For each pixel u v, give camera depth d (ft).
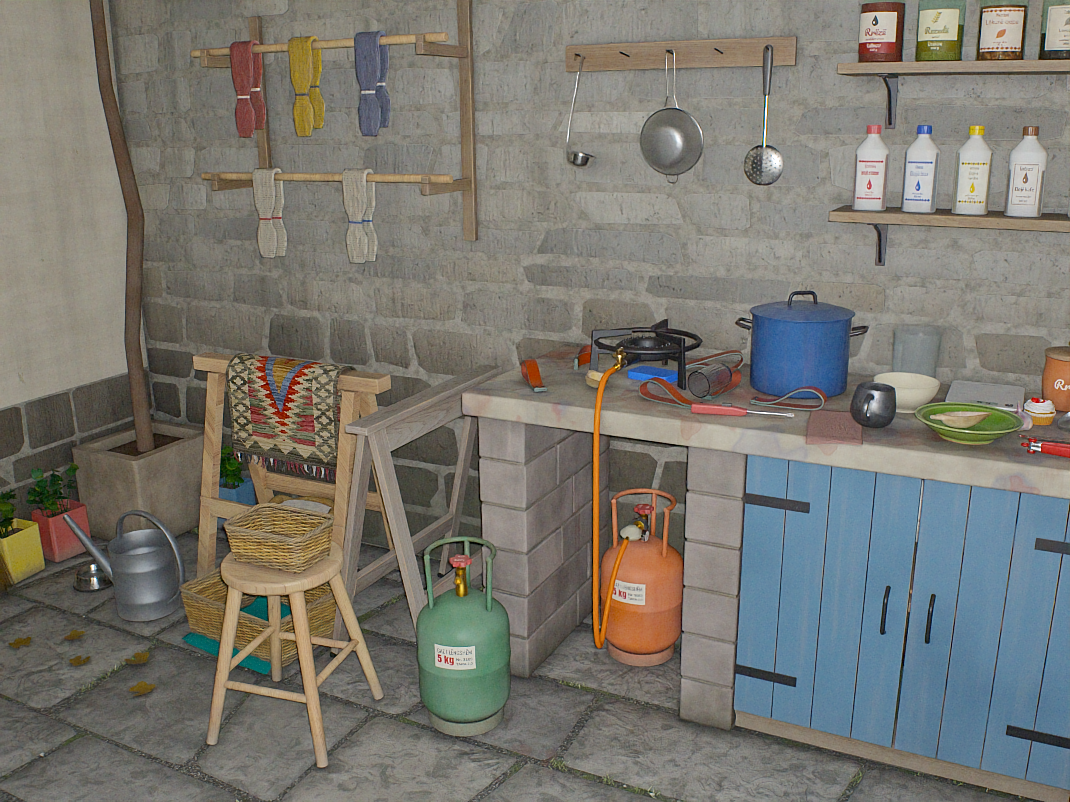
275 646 8.616
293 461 10.292
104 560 10.221
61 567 11.124
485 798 7.269
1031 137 7.137
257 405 10.330
